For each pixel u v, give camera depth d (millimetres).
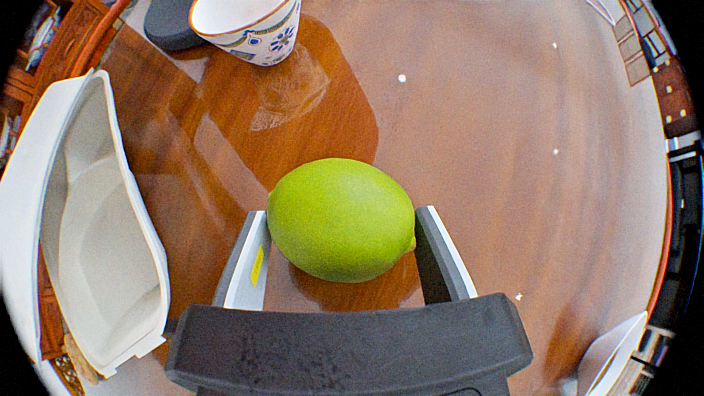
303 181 103
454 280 81
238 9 138
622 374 579
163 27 156
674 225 410
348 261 96
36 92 285
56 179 146
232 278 82
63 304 119
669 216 138
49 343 336
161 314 107
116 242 161
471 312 59
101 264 160
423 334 55
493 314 57
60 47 322
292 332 57
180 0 159
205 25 119
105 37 246
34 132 51
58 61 351
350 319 60
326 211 95
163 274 109
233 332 55
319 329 58
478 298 62
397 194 105
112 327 154
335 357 52
